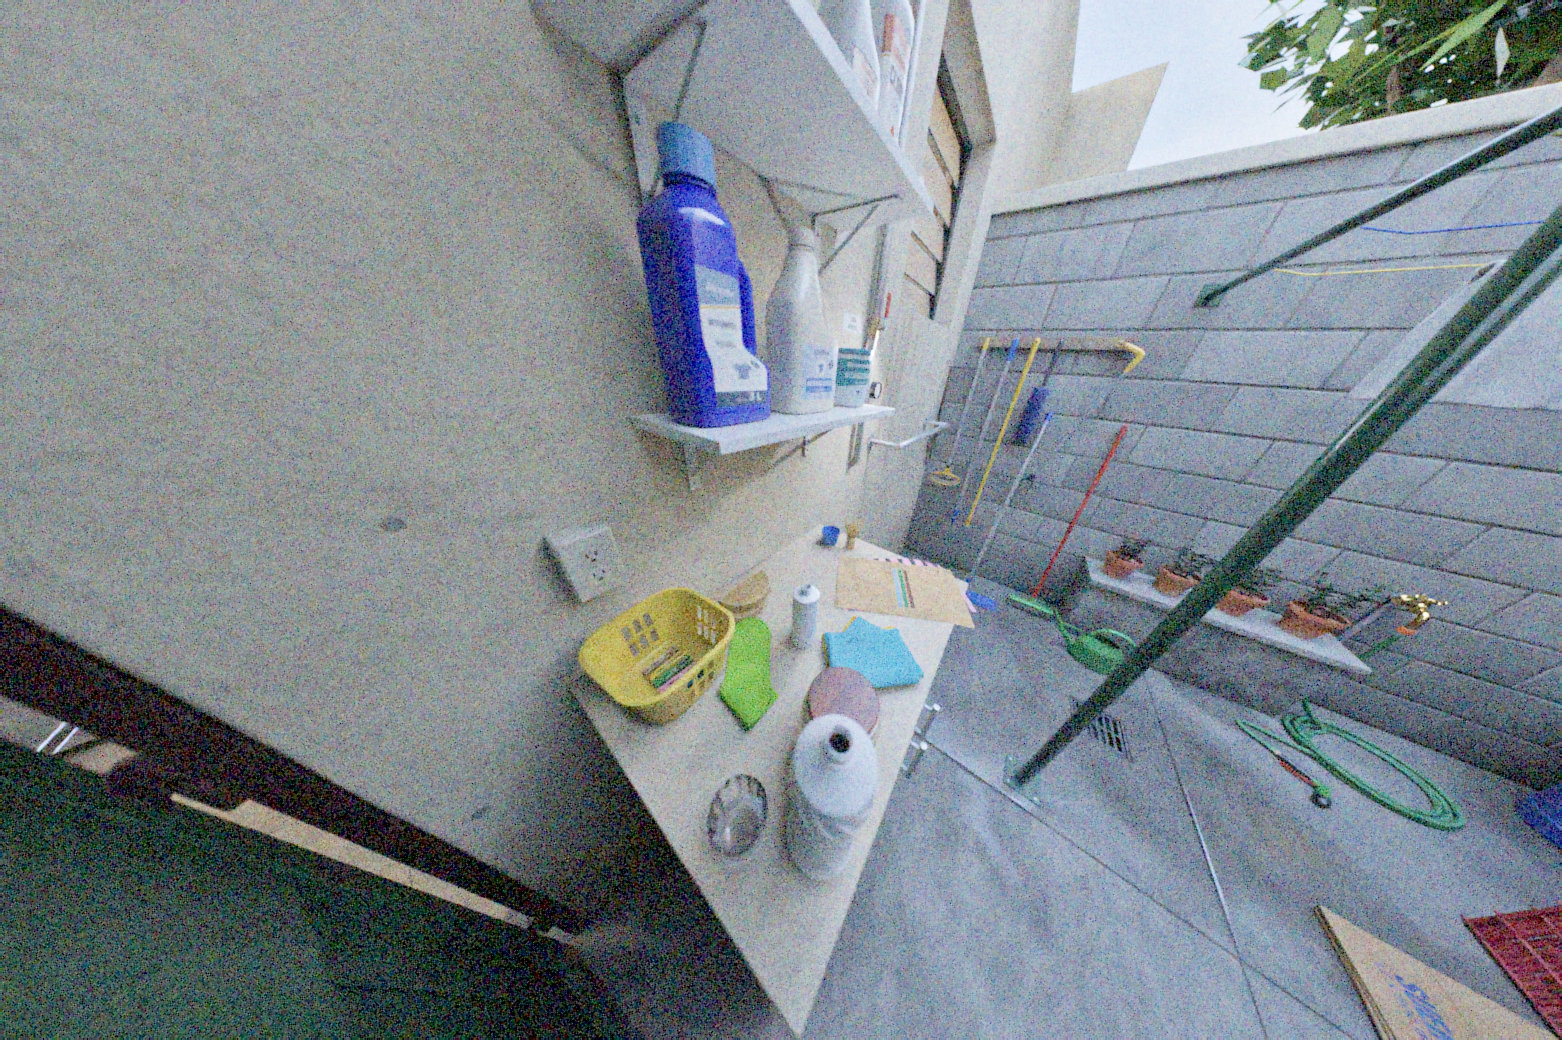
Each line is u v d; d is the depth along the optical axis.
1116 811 1.057
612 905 0.810
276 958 0.224
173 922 0.194
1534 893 0.941
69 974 0.149
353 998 0.273
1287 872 0.948
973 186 1.332
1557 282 0.699
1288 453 1.252
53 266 0.175
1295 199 1.050
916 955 0.771
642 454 0.491
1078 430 1.613
